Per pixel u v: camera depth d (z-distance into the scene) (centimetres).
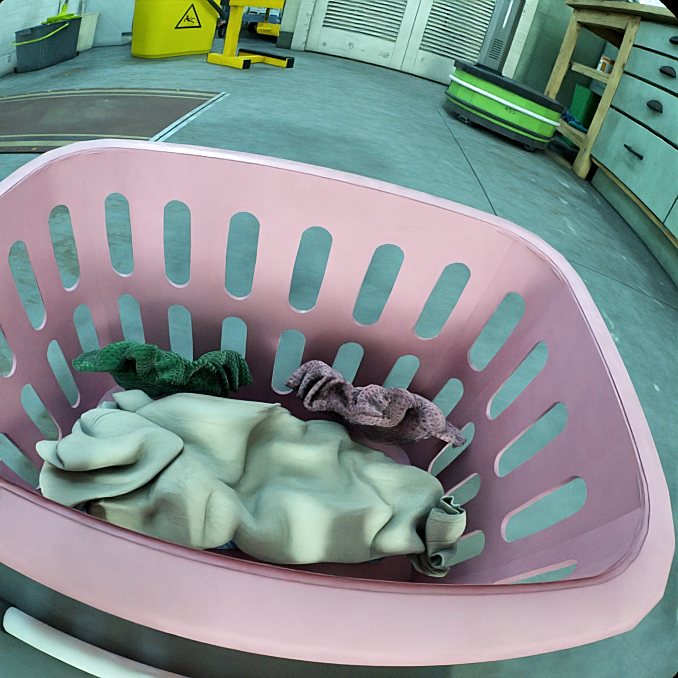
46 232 23.9
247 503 21.9
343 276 29.7
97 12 170.9
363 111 124.0
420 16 202.6
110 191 26.2
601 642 26.5
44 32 126.9
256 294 31.0
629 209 120.8
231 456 22.5
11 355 35.8
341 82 158.0
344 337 32.9
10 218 19.6
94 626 21.9
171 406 22.9
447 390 45.8
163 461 19.5
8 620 17.6
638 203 109.9
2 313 20.5
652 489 13.4
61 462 16.9
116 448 18.5
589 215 109.6
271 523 20.6
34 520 8.5
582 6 125.1
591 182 147.0
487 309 29.5
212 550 28.6
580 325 21.3
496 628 9.1
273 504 21.3
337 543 21.5
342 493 23.3
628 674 23.3
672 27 73.0
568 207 107.4
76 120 83.7
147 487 19.0
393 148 100.4
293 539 20.4
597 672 24.0
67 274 45.8
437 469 38.5
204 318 32.6
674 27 71.9
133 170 25.3
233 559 9.7
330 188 25.9
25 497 8.9
